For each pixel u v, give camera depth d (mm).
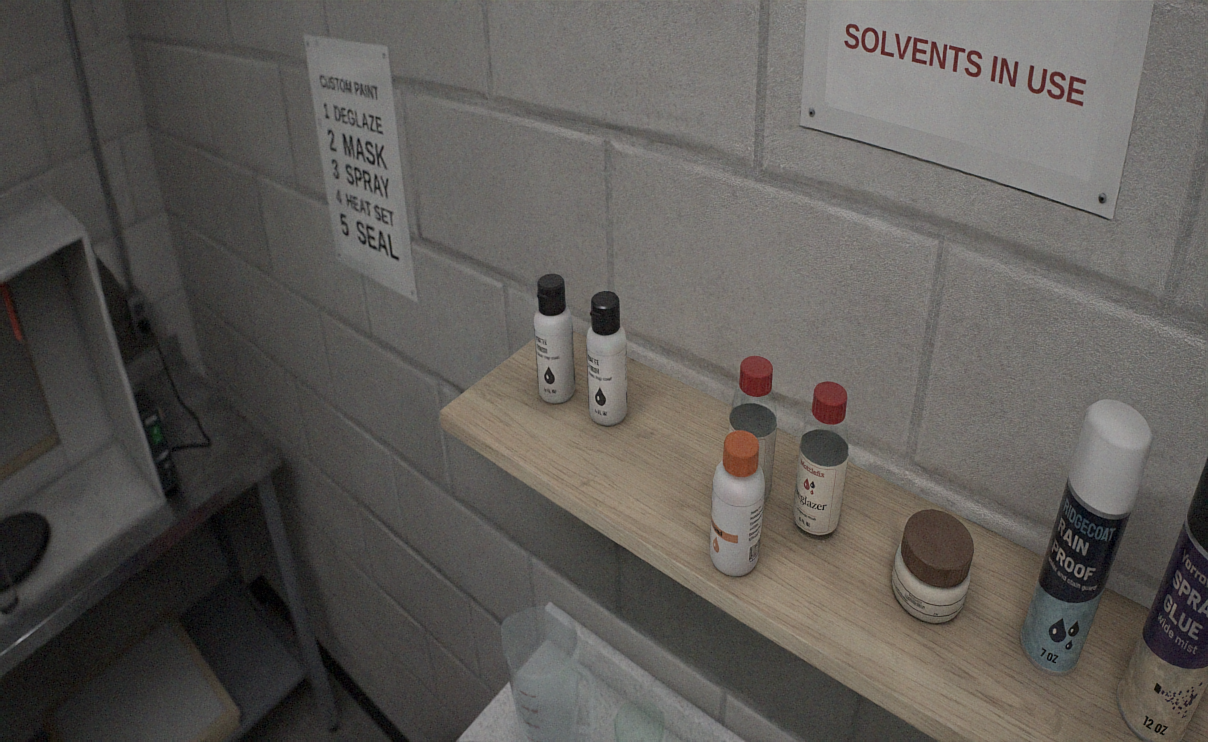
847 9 633
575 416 876
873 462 784
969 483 716
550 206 968
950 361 687
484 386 926
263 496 1840
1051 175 567
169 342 2094
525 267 1042
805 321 781
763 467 725
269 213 1527
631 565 1119
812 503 695
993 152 593
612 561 1147
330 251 1398
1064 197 566
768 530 730
